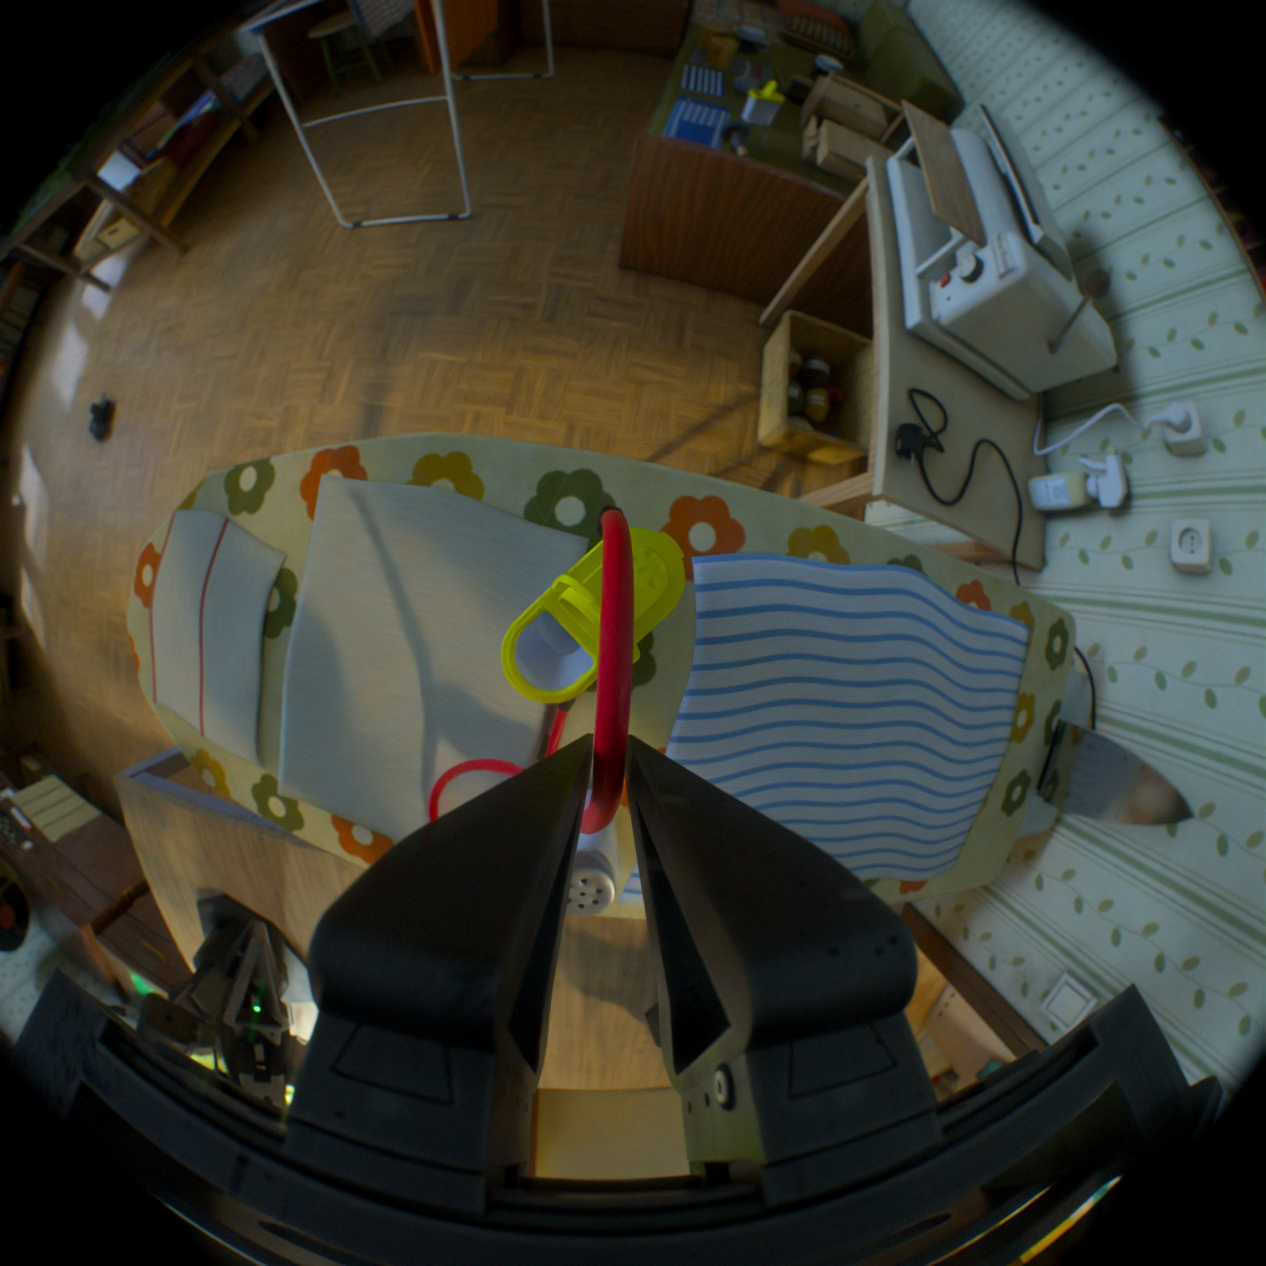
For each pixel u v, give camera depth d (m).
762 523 0.303
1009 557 0.596
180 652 0.262
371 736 0.294
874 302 0.520
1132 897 0.261
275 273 0.865
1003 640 0.344
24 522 0.737
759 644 0.315
